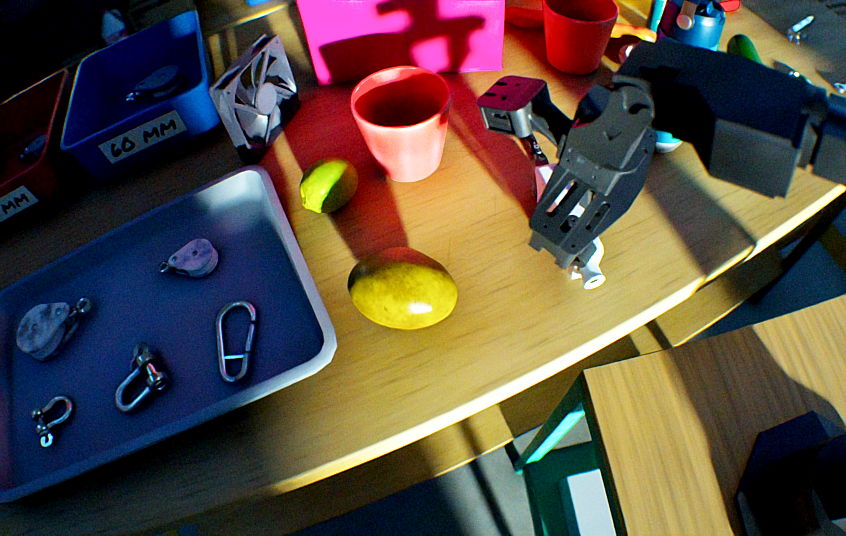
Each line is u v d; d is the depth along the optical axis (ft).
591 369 1.660
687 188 1.609
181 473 1.220
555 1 1.973
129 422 1.307
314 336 1.419
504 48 2.207
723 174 0.693
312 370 1.257
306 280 1.423
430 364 1.351
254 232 1.685
